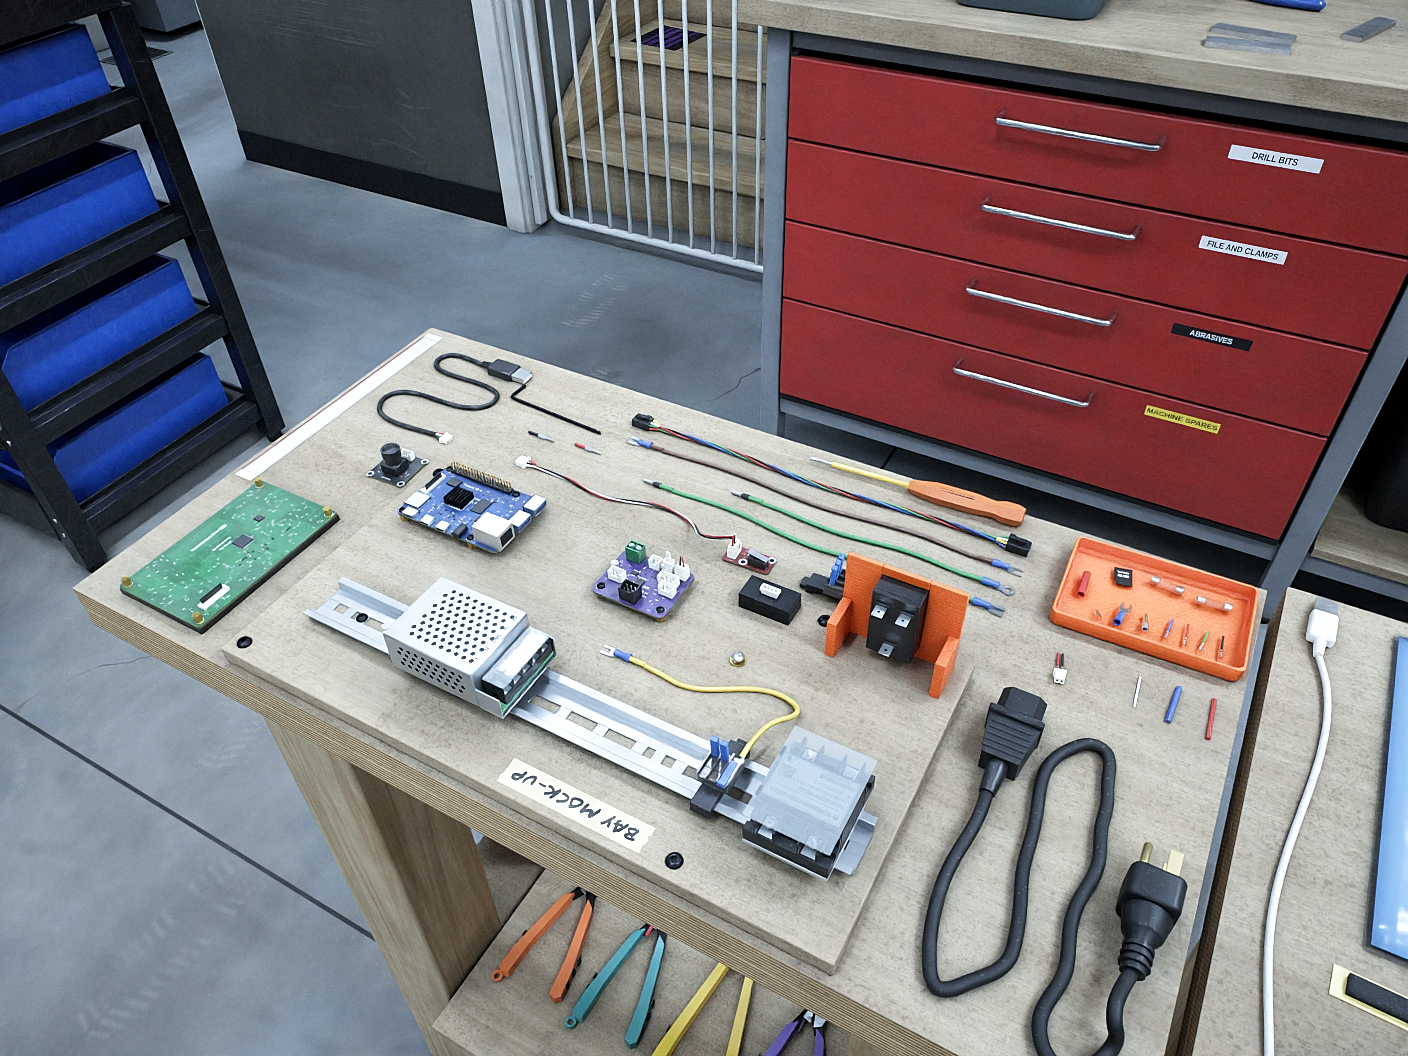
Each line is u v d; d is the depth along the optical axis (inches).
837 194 66.51
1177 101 54.32
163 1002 53.33
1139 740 22.48
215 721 66.56
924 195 63.61
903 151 62.58
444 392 32.84
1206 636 24.35
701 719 22.60
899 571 22.38
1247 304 57.98
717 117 115.59
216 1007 53.08
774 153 67.52
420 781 22.66
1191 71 51.50
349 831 34.17
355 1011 52.76
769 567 26.60
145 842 60.21
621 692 23.20
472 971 41.71
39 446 69.73
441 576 26.06
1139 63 52.43
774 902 19.44
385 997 53.25
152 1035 52.12
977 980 18.49
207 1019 52.64
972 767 22.08
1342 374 57.71
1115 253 59.93
